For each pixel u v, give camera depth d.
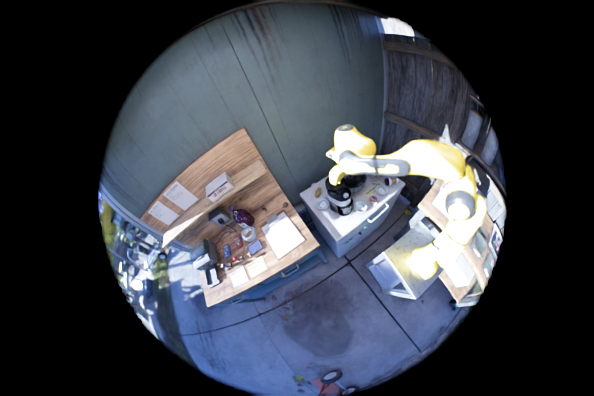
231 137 0.658
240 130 0.660
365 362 0.679
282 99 0.680
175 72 0.282
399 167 0.327
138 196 0.492
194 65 0.320
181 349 0.791
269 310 1.329
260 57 0.455
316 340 1.009
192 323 1.251
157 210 0.613
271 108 0.689
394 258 0.699
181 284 1.744
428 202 0.773
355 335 0.947
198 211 0.717
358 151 0.432
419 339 0.612
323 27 0.408
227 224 1.050
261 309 1.348
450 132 0.625
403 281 0.607
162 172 0.546
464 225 0.251
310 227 1.862
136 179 0.439
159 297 1.577
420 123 0.886
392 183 0.937
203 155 0.629
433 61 0.353
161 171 0.539
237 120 0.637
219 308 1.414
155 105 0.321
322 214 0.996
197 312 1.385
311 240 0.842
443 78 0.398
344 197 0.810
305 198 1.122
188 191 0.694
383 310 1.028
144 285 1.672
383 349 0.727
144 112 0.294
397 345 0.693
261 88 0.582
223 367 0.741
